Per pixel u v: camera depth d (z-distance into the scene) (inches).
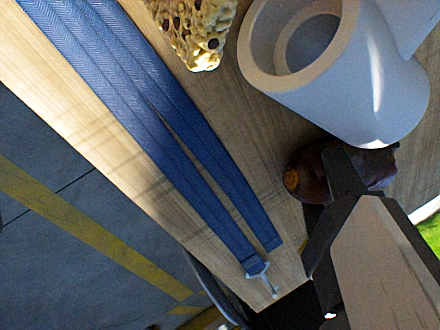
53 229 60.40
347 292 3.58
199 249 18.40
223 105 12.87
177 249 80.00
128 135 11.96
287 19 11.09
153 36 10.13
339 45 8.60
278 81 9.46
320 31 11.29
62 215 59.22
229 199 16.70
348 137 12.15
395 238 3.05
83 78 9.97
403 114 11.42
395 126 11.68
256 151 15.29
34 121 46.79
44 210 56.95
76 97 10.33
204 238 17.93
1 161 48.42
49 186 54.41
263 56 10.82
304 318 50.44
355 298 3.45
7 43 8.70
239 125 13.86
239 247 19.72
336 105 9.95
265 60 10.85
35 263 63.81
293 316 51.01
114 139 11.82
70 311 77.91
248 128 14.18
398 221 3.25
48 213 57.69
